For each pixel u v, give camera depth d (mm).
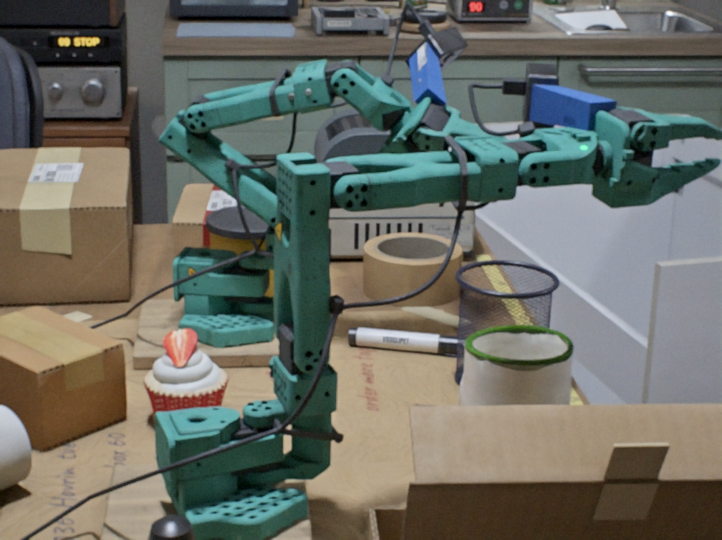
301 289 873
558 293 2002
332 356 1238
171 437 887
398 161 912
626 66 2925
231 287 1231
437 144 1162
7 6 2883
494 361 996
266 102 1164
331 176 871
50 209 1313
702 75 2958
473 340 1034
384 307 1363
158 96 3389
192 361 1073
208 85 2836
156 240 1555
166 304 1316
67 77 2931
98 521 946
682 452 605
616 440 607
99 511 960
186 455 893
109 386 1078
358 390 1167
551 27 3003
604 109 965
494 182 902
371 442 1072
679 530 624
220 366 1205
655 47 2898
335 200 874
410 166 907
